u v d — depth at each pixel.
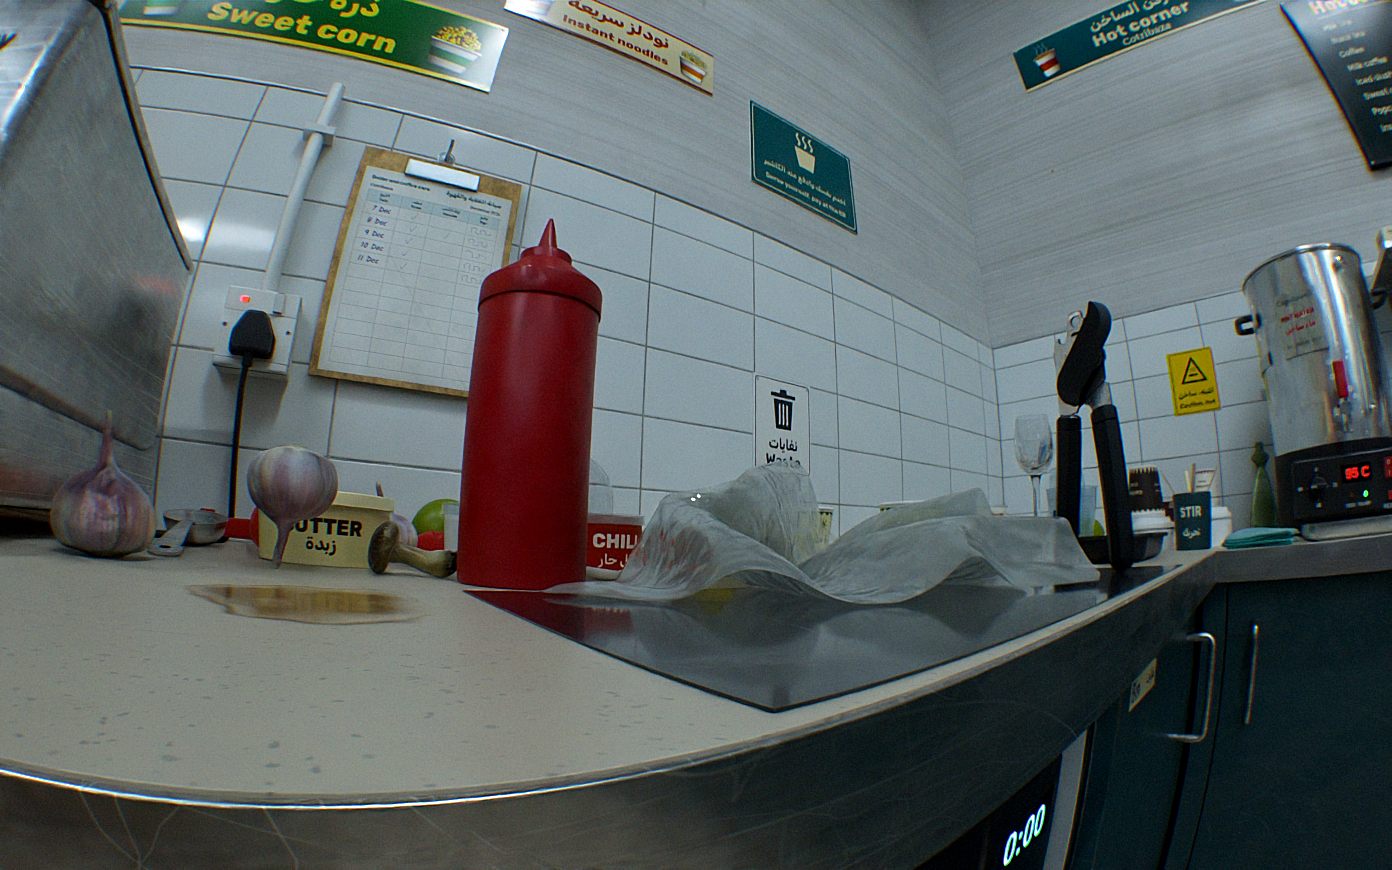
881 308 1.166
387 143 0.601
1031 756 0.128
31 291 0.136
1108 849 0.298
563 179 0.754
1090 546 0.509
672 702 0.094
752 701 0.092
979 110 1.530
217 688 0.063
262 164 0.502
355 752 0.055
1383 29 0.417
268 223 0.509
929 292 1.317
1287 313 0.611
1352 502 0.494
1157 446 1.084
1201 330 0.999
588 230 0.770
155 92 0.399
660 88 0.889
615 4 0.852
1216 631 0.548
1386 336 0.605
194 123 0.440
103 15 0.113
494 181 0.678
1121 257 1.175
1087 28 1.180
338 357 0.548
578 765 0.062
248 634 0.102
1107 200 1.200
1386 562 0.342
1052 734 0.138
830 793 0.081
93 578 0.117
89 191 0.167
